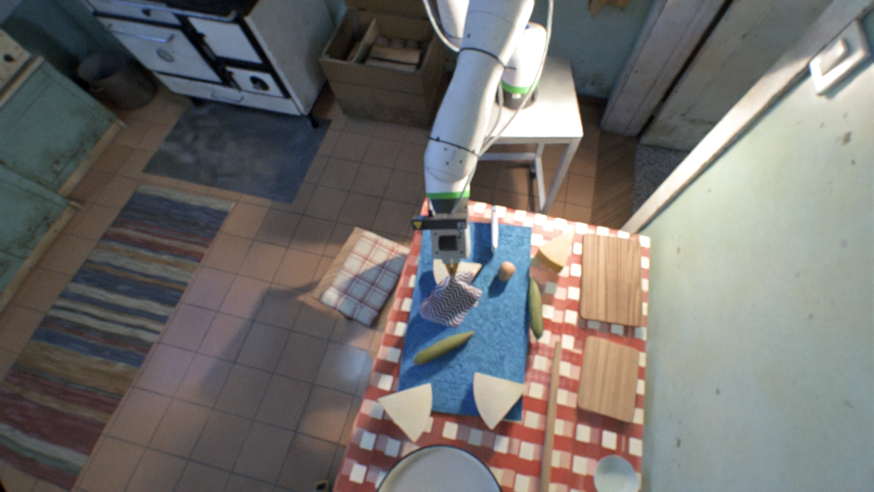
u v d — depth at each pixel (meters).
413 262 1.084
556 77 1.288
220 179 2.081
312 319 1.749
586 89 2.171
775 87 0.668
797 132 0.609
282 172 2.094
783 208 0.604
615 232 1.906
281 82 1.852
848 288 0.467
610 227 1.918
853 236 0.475
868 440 0.406
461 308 0.978
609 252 1.039
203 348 1.701
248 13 1.486
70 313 1.774
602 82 2.100
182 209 2.001
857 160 0.492
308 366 1.662
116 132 2.224
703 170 0.888
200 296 1.803
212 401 1.608
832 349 0.471
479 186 2.037
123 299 1.798
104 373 1.659
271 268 1.858
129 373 1.657
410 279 1.063
